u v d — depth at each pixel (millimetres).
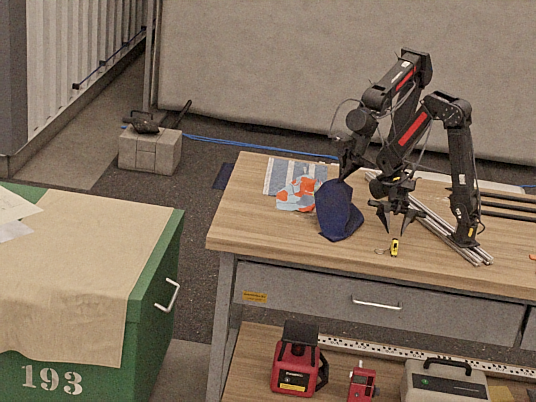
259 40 5110
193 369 3021
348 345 2860
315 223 2296
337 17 4995
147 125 4535
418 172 4614
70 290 2283
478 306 2184
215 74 5244
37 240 2508
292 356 2583
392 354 2844
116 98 5692
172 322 2997
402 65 2321
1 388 2479
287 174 2584
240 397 2575
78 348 2352
